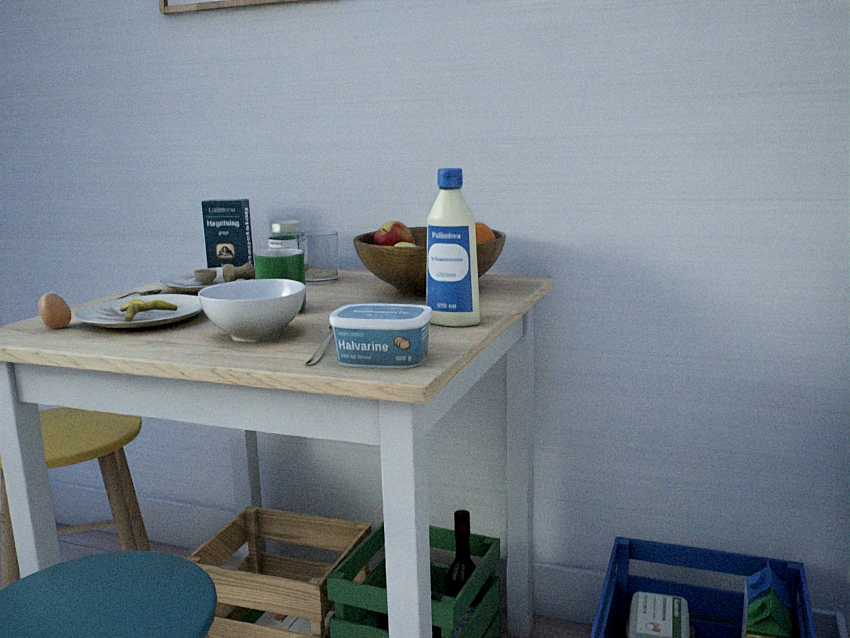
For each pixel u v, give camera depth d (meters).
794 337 1.426
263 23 1.655
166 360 1.038
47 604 1.027
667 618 1.442
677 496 1.571
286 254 1.314
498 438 1.681
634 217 1.477
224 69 1.712
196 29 1.714
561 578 1.688
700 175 1.420
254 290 1.200
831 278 1.382
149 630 0.967
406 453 0.970
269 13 1.645
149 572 1.095
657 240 1.472
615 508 1.623
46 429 1.641
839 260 1.371
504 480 1.699
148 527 2.088
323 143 1.669
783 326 1.428
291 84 1.664
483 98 1.527
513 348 1.510
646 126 1.433
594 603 1.674
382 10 1.558
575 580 1.678
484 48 1.504
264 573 1.814
